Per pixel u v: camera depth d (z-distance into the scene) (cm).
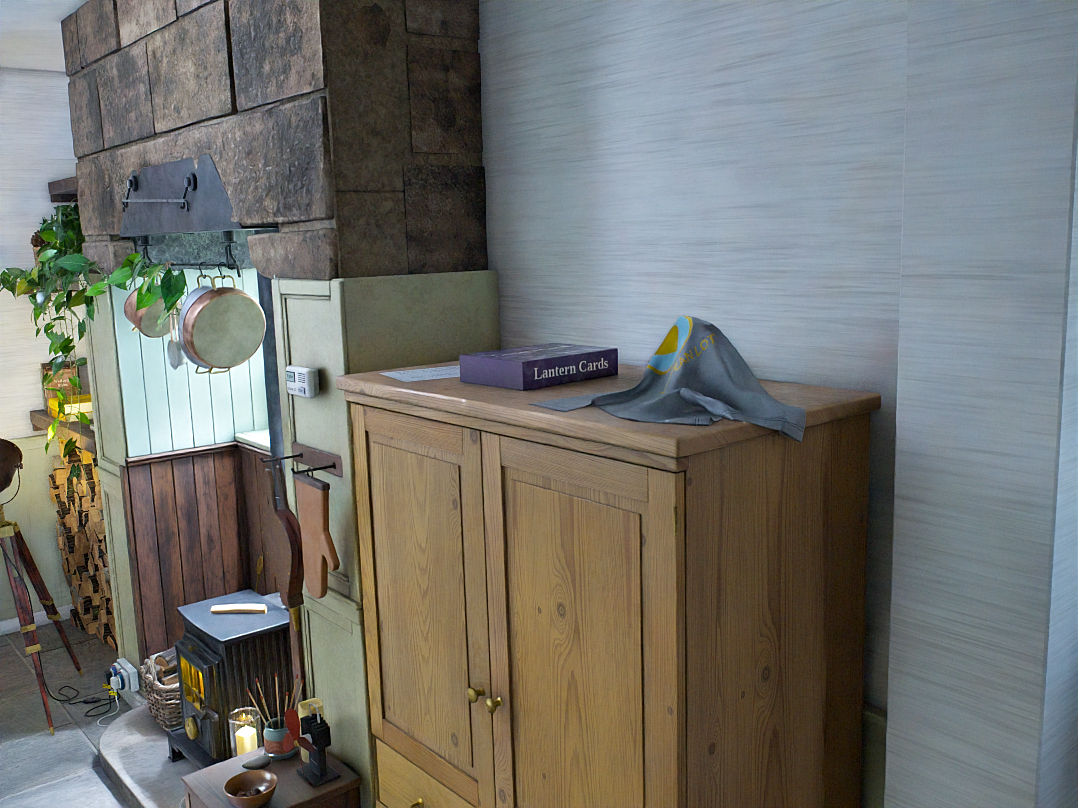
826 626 172.1
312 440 251.1
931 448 145.8
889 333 172.9
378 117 234.6
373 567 216.9
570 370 192.7
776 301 190.5
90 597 481.0
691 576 147.4
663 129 206.8
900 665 154.5
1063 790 145.9
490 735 189.3
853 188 174.6
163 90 298.5
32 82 466.1
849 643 177.4
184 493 386.9
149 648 384.7
